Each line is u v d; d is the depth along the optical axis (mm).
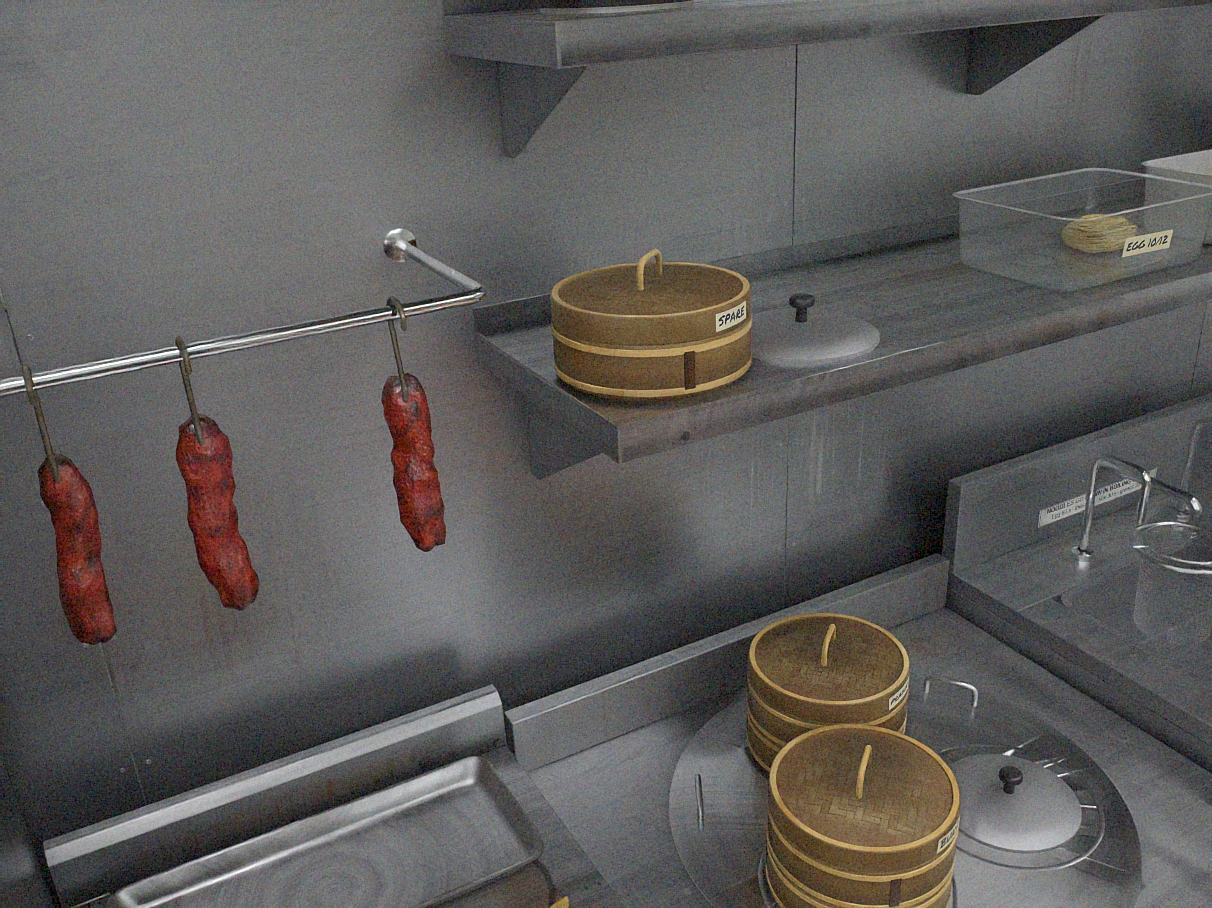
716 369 1097
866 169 1539
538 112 1168
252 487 1267
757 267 1501
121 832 1239
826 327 1228
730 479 1617
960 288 1401
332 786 1347
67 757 1272
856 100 1489
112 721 1283
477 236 1294
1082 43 1655
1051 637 1634
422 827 1324
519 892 1226
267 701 1373
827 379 1156
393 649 1437
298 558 1326
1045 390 1896
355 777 1360
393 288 1266
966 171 1631
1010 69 1501
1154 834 1335
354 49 1154
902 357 1198
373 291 1256
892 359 1192
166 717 1315
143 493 1209
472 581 1459
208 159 1123
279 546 1309
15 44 1008
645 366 1076
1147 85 1756
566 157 1313
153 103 1080
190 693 1319
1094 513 1927
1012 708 1561
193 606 1283
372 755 1361
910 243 1614
